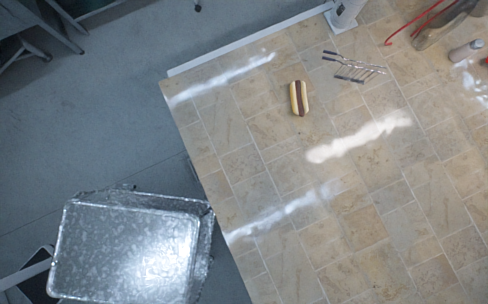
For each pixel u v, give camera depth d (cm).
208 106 98.5
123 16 200.3
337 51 101.3
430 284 90.3
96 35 198.3
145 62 195.5
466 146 96.5
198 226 105.9
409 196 94.2
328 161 95.8
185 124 97.7
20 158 186.4
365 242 92.2
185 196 182.9
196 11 199.7
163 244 104.8
